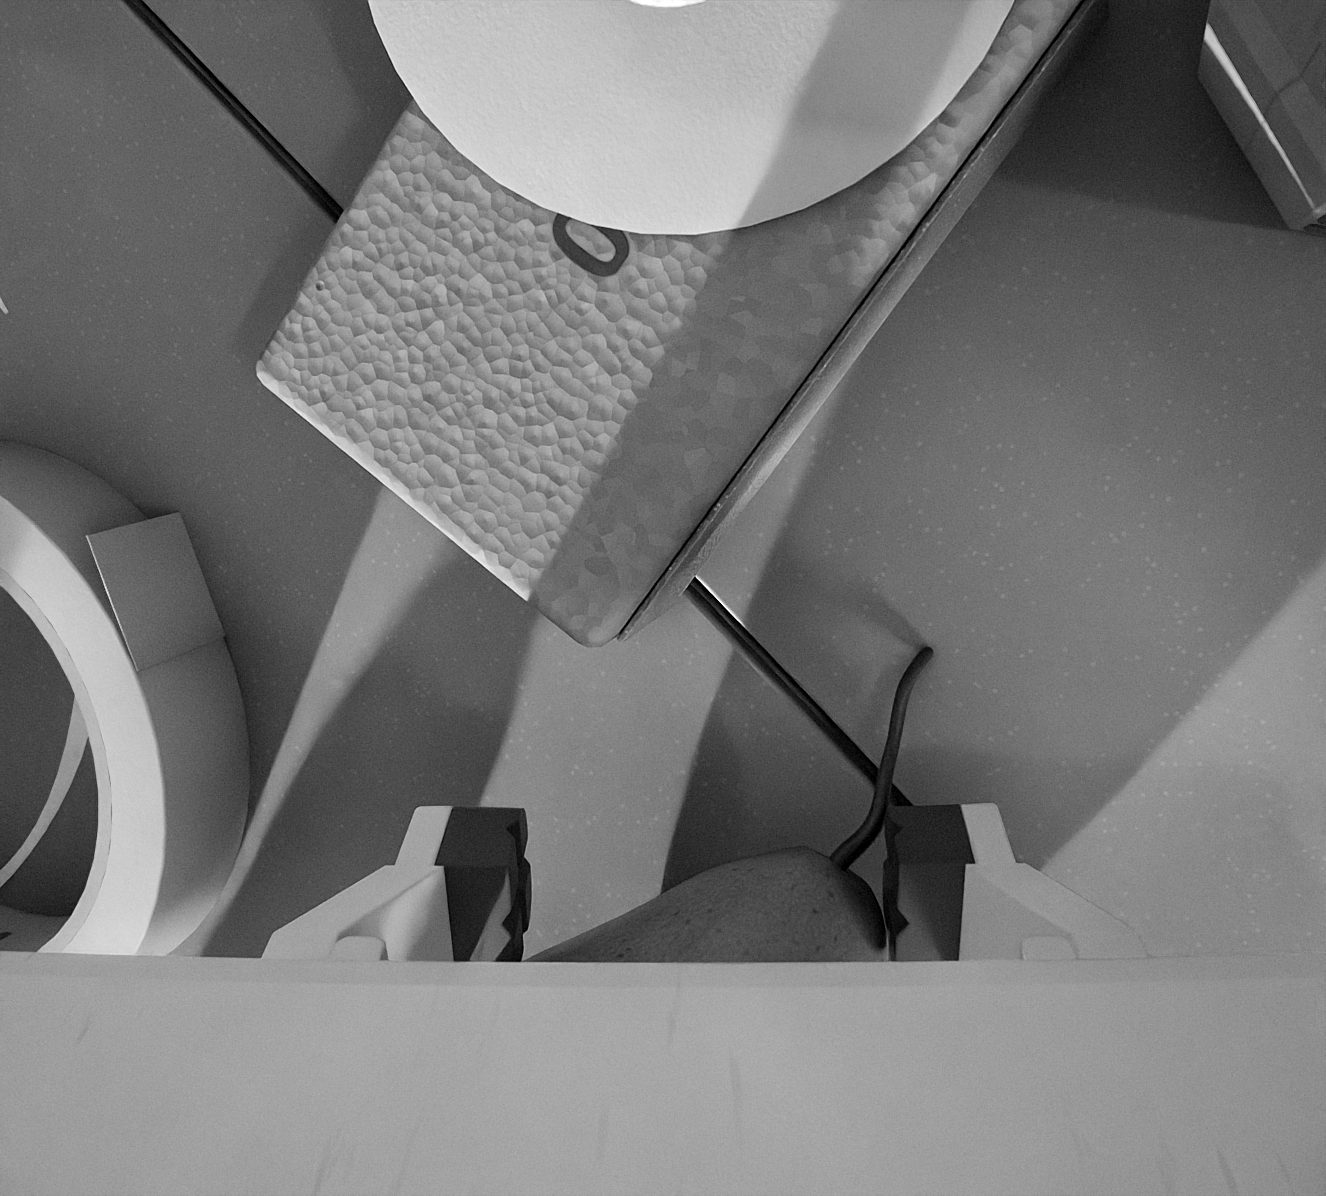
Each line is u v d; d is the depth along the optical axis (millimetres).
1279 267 182
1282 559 189
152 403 236
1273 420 186
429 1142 127
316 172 219
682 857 223
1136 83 183
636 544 186
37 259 237
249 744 243
